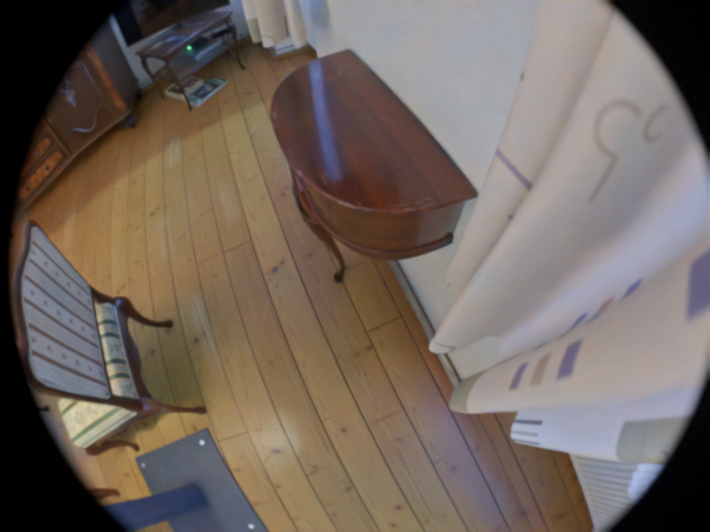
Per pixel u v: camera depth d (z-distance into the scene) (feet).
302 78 2.233
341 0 2.038
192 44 5.630
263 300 4.220
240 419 3.585
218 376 3.809
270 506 3.099
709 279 0.170
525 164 0.704
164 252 4.579
